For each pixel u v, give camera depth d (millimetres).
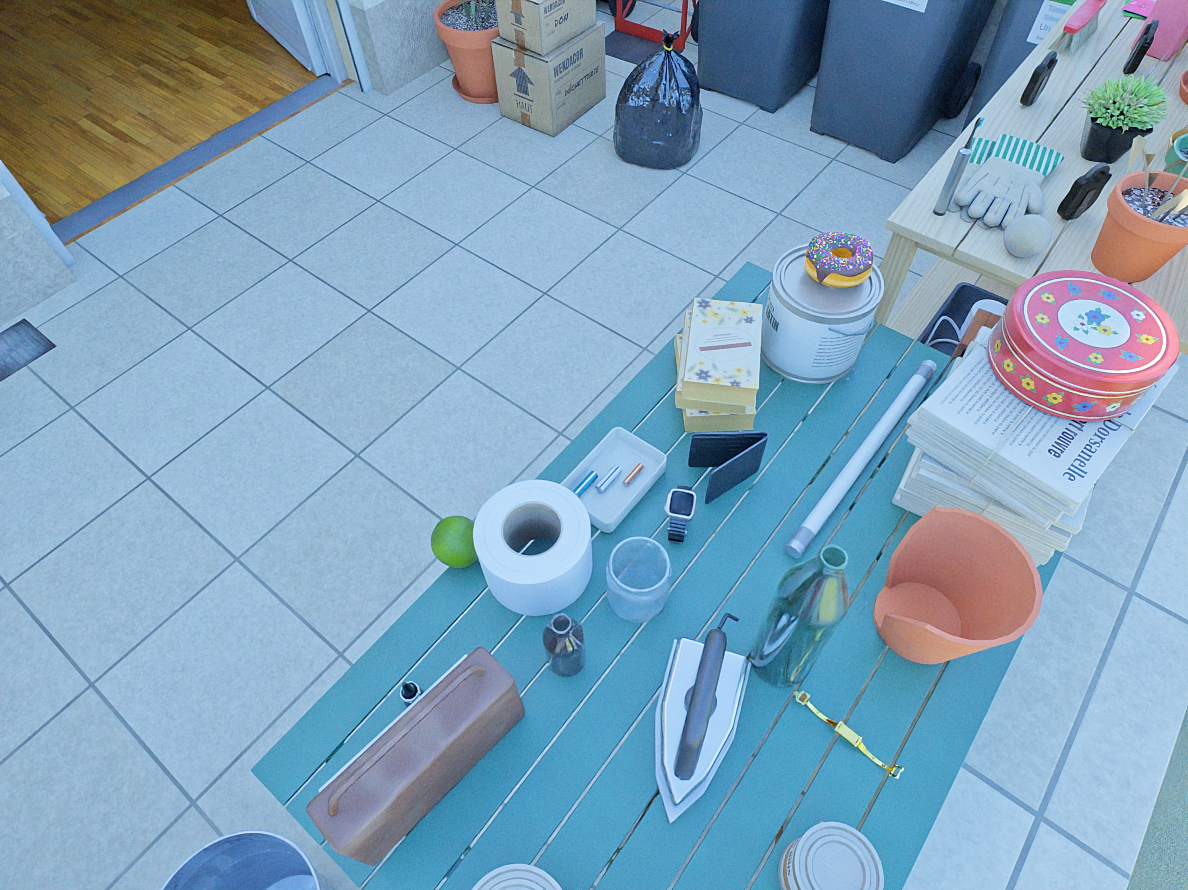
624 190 2704
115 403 2180
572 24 2709
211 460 2054
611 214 2627
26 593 1835
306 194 2735
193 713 1657
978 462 939
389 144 2906
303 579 1839
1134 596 1144
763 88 2897
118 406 2173
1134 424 924
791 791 878
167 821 1531
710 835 853
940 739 907
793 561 1049
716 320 1159
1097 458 897
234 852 1312
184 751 1611
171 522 1943
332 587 1825
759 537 1072
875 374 1243
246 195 2740
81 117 3070
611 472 1121
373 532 1911
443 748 784
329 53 3060
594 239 2552
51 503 1985
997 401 950
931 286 1956
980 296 1825
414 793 792
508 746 914
